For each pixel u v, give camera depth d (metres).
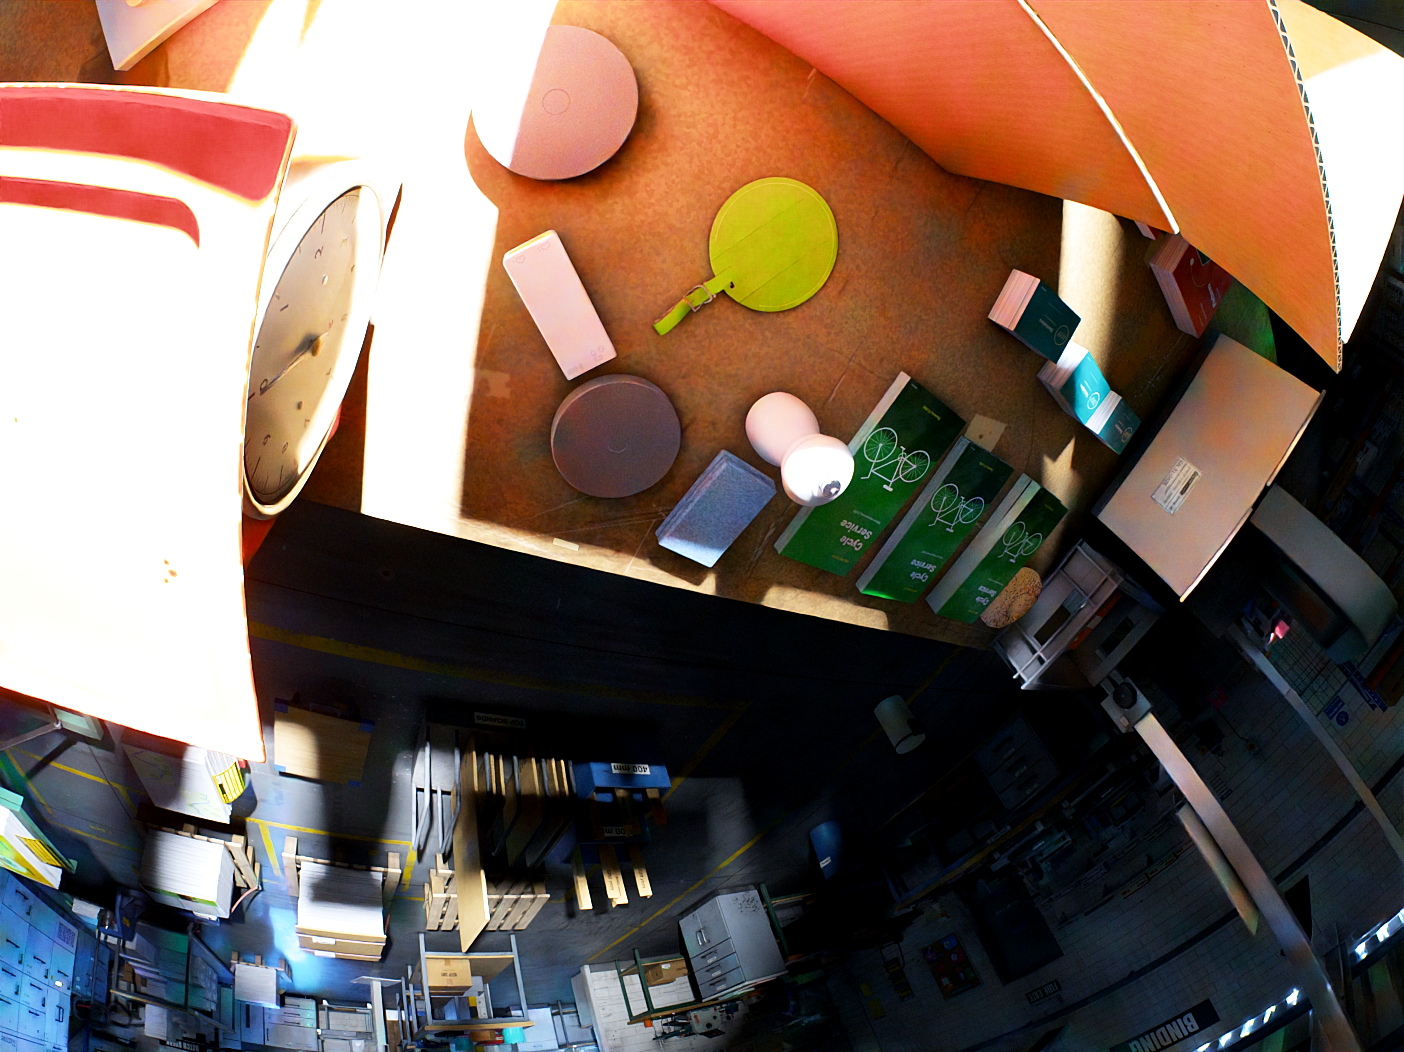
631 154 0.301
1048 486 0.637
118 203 0.062
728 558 0.547
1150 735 0.874
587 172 0.288
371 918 2.097
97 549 0.105
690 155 0.311
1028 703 3.051
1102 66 0.119
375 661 1.622
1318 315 0.115
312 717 1.530
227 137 0.066
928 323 0.441
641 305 0.370
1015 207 0.386
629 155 0.301
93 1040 2.402
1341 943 1.703
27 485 0.083
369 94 0.224
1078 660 0.964
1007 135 0.232
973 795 4.946
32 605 0.101
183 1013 2.049
